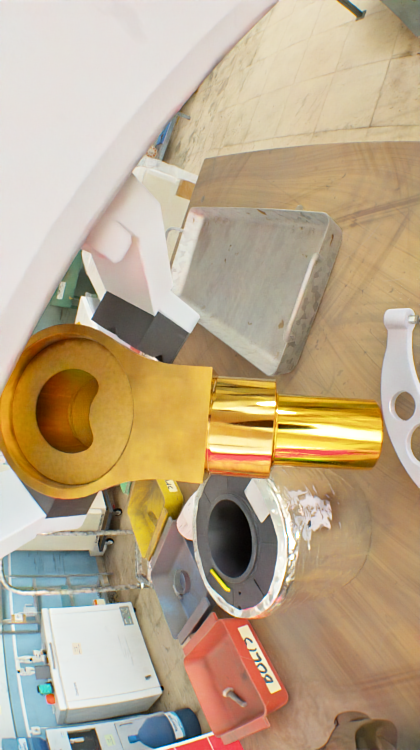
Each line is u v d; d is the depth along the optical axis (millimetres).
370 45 1297
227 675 367
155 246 65
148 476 64
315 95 1659
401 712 180
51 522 77
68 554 3796
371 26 1280
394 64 1180
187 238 623
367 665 224
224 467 68
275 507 227
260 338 427
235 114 2485
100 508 3313
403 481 244
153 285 70
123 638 2502
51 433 78
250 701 320
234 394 68
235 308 485
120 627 2594
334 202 346
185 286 642
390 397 251
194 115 3315
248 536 306
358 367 301
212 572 273
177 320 82
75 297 4308
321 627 276
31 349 74
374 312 292
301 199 394
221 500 280
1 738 1633
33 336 73
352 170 326
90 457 71
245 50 2508
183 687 1966
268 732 286
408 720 172
